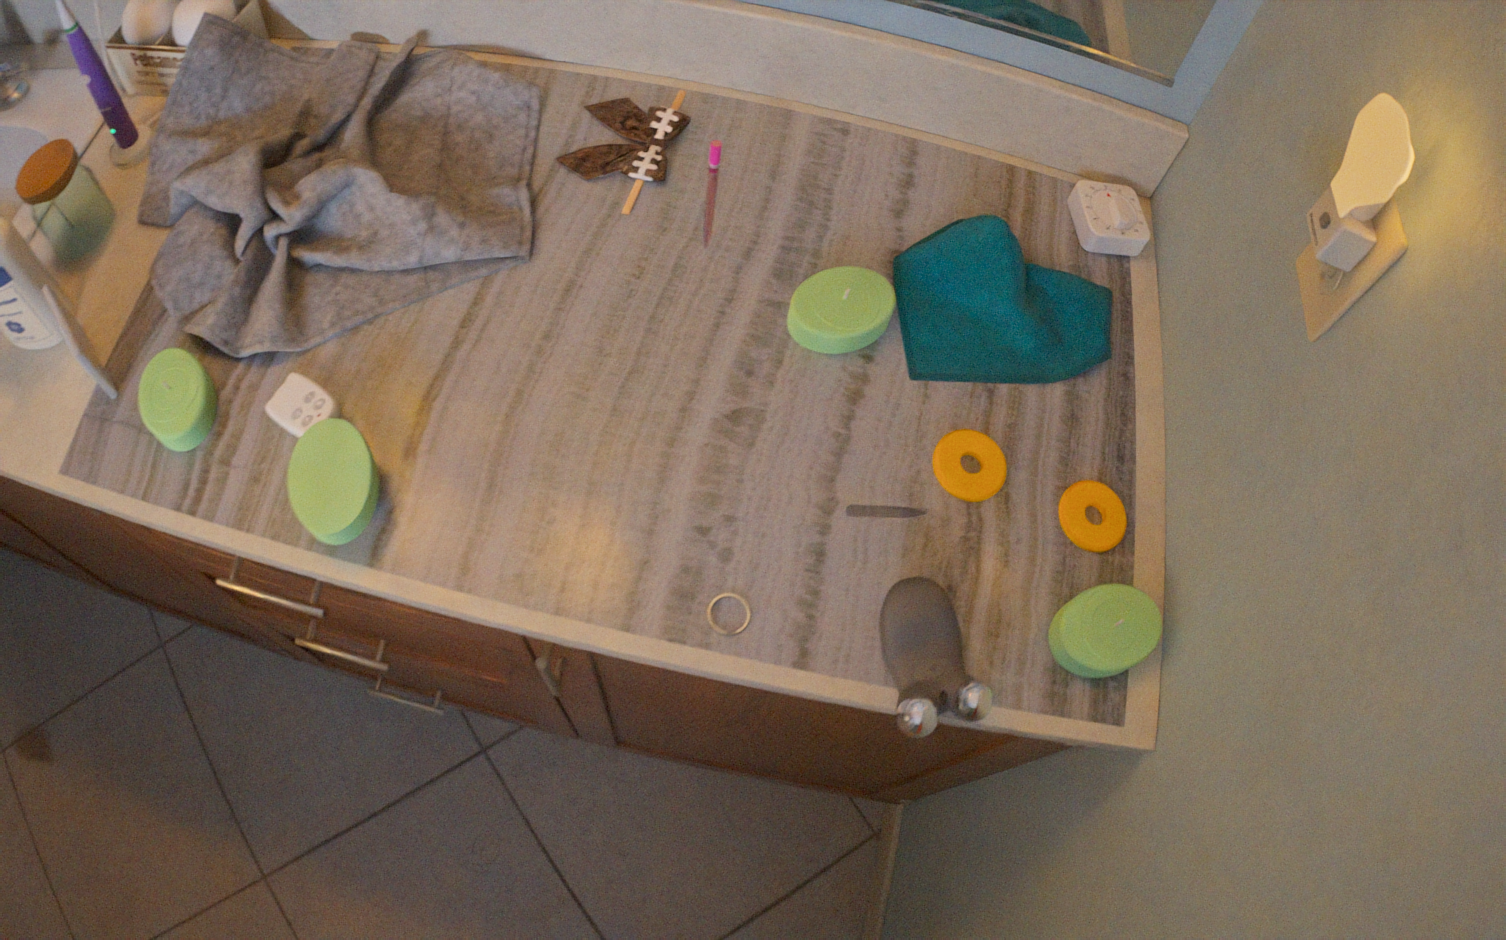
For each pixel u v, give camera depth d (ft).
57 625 4.538
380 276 2.393
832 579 2.195
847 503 2.274
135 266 2.363
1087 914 2.187
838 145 2.741
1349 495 1.515
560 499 2.208
